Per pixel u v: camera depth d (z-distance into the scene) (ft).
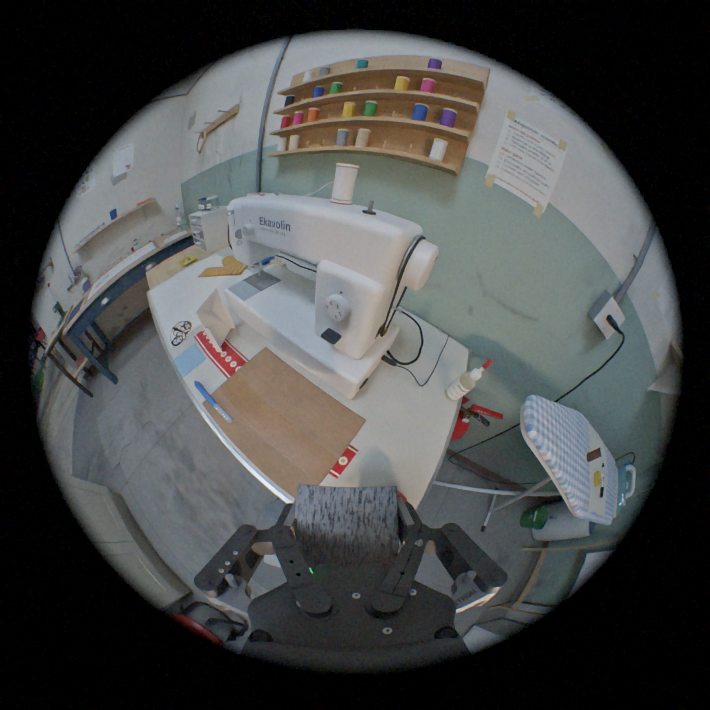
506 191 0.651
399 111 0.511
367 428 0.992
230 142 1.093
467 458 2.951
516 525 1.966
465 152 0.592
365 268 0.609
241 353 1.125
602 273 0.420
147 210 1.852
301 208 0.565
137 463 1.506
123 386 2.241
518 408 1.651
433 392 1.217
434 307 1.632
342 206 0.584
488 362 0.886
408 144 0.733
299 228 0.626
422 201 1.062
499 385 1.672
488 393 1.827
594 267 0.463
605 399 0.706
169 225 2.910
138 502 0.982
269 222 0.674
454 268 1.293
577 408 1.051
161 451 1.964
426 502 2.538
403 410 1.098
